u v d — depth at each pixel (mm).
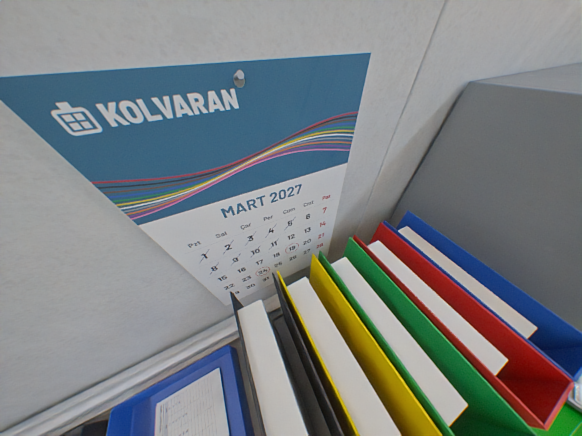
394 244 342
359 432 171
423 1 182
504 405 177
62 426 358
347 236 499
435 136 362
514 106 249
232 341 463
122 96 123
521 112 246
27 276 184
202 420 377
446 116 333
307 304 257
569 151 223
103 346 323
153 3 111
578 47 386
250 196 231
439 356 233
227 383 421
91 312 256
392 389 216
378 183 383
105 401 373
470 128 299
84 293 229
